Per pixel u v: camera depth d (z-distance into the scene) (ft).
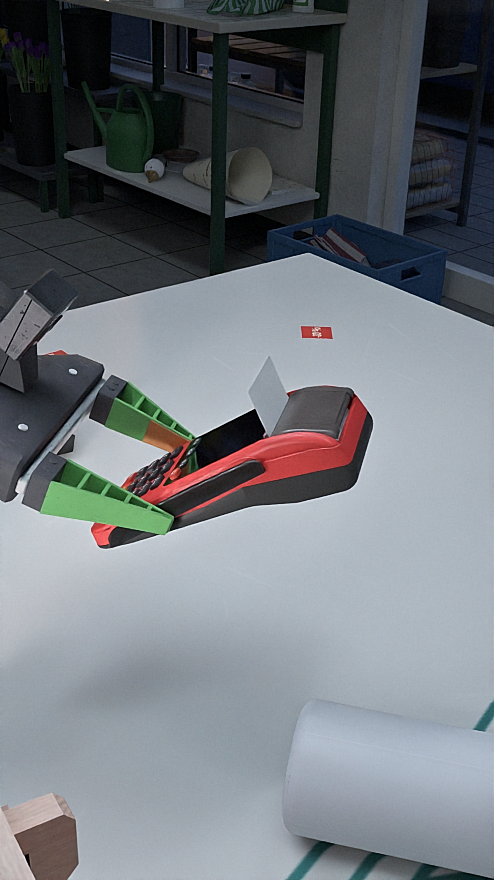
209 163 11.810
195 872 2.076
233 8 10.691
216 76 10.571
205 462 2.035
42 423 2.060
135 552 3.034
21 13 14.979
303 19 10.861
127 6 11.267
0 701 2.481
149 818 2.190
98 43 14.095
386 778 1.993
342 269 5.238
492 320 11.089
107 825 2.171
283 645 2.690
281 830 2.173
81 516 2.004
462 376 4.164
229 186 11.427
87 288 11.566
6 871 1.404
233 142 13.305
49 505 1.979
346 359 4.275
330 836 2.045
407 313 4.741
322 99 11.660
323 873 2.083
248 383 4.049
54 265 12.192
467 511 3.282
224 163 11.011
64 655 2.631
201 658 2.637
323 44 11.455
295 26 10.829
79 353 4.249
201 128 13.722
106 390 2.278
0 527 3.127
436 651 2.687
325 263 5.310
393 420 3.812
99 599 2.835
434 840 1.975
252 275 5.122
